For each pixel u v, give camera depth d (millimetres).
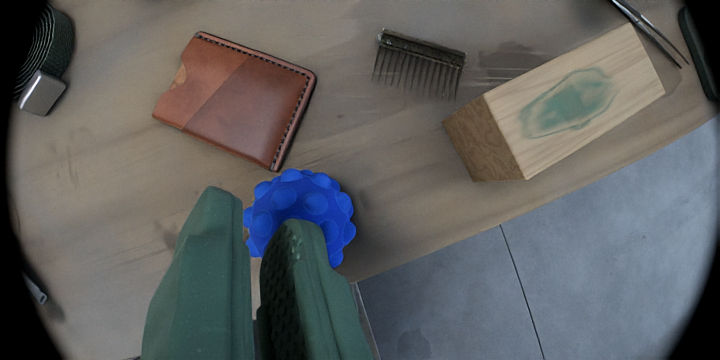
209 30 233
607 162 254
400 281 1075
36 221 210
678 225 1192
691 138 1230
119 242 217
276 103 222
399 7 247
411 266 1081
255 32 236
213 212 81
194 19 233
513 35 254
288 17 239
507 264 1111
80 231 214
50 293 207
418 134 241
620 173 1178
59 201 214
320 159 234
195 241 69
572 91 177
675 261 1180
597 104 178
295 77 227
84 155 218
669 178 1201
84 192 216
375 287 1066
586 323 1123
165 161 224
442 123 244
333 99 238
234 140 218
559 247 1133
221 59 223
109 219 217
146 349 62
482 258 1105
